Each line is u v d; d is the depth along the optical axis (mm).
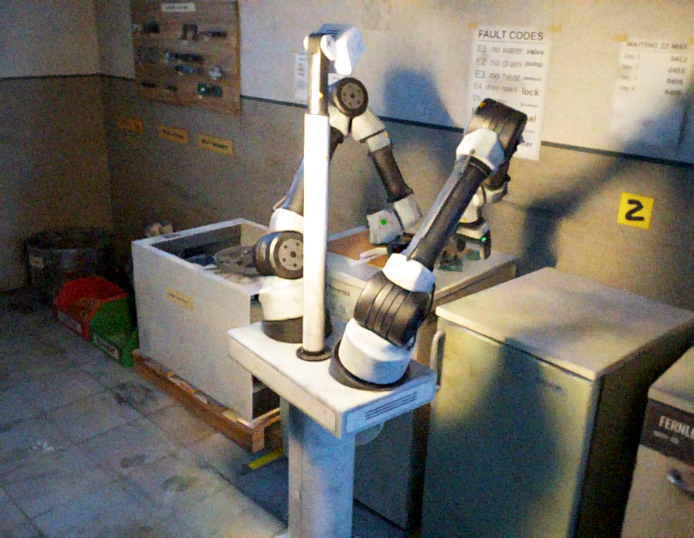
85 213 4391
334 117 1840
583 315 1902
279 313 1743
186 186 3828
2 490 2433
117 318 3592
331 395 1501
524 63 2244
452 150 2524
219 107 3423
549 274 2204
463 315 1881
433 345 1917
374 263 2231
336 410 1460
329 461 1715
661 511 1584
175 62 3602
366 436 2213
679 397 1492
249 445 2670
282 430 2590
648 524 1614
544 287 2095
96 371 3250
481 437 1912
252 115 3285
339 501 1772
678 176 1992
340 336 1779
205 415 2860
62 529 2258
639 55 1989
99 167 4377
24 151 4024
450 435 2002
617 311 1934
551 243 2327
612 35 2033
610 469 1829
